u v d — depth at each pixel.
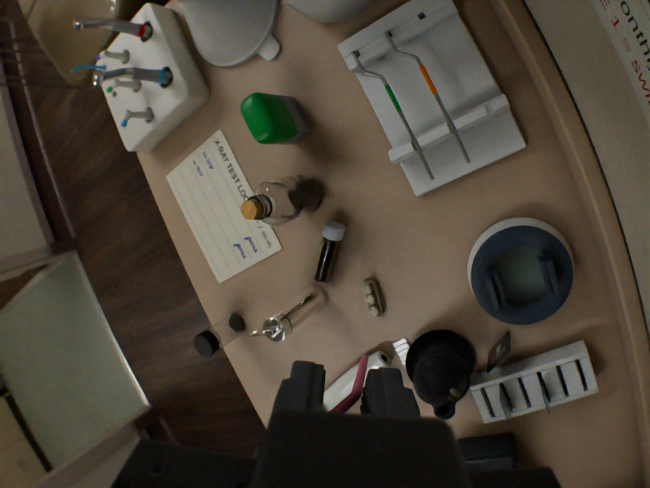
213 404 1.834
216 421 1.861
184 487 0.067
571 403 0.323
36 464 3.259
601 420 0.313
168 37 0.378
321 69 0.352
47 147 1.972
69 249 1.943
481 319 0.345
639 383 0.250
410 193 0.346
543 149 0.290
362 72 0.307
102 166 1.777
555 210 0.297
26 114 1.933
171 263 1.710
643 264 0.210
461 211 0.331
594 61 0.160
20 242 1.741
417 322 0.372
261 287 0.439
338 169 0.369
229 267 0.450
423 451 0.054
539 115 0.285
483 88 0.292
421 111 0.317
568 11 0.159
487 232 0.318
